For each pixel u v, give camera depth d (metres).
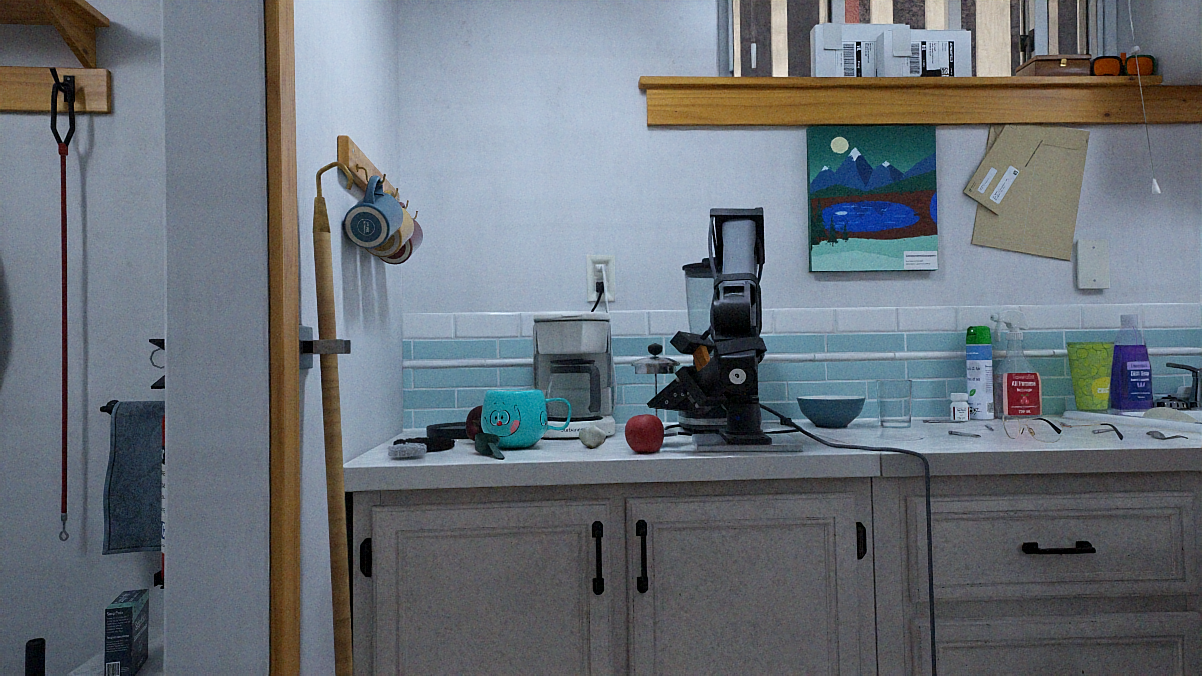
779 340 1.993
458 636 1.334
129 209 1.898
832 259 1.995
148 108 1.906
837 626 1.374
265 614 0.983
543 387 1.794
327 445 1.117
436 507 1.332
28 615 1.863
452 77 1.959
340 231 1.357
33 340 1.877
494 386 1.941
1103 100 2.055
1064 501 1.405
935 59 2.064
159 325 1.897
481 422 1.498
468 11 1.965
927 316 2.020
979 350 1.953
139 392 1.890
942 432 1.681
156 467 1.802
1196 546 1.441
